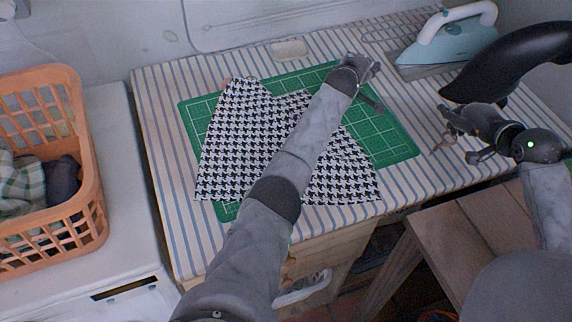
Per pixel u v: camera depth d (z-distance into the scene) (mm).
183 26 1036
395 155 897
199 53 1054
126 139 953
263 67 1065
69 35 949
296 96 997
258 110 956
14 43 919
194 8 1007
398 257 962
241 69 1059
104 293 786
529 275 148
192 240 772
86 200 612
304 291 1280
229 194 828
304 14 1141
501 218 834
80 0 895
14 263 766
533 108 993
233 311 372
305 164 657
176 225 790
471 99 965
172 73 1046
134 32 1001
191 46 1026
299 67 1068
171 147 903
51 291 740
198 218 800
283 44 1103
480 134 752
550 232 614
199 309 369
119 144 944
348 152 897
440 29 1028
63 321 832
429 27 976
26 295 735
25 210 724
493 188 877
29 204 735
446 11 955
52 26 919
